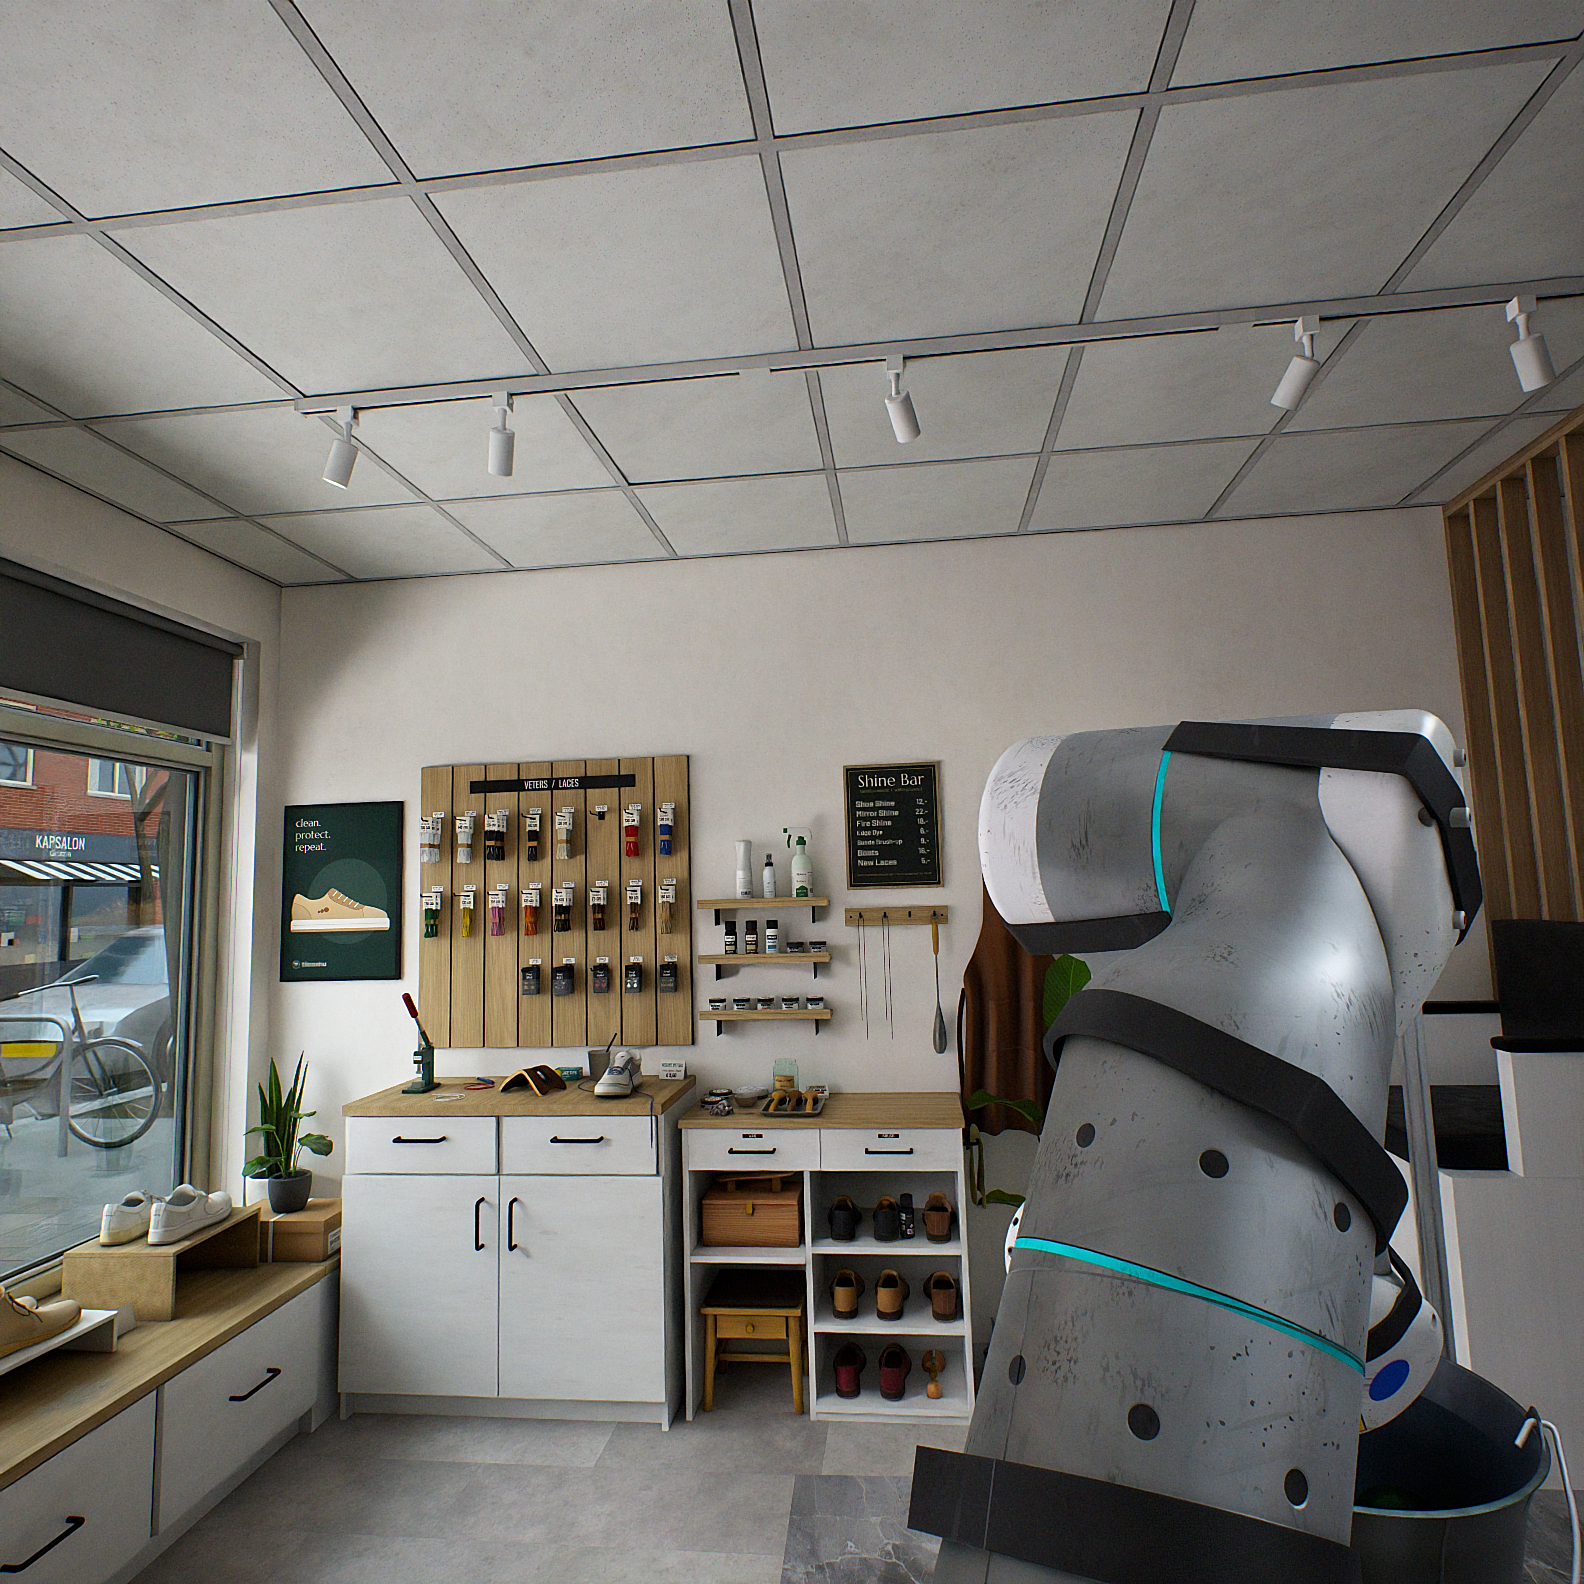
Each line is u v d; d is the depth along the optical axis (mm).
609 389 2185
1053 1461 255
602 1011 3231
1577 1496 1039
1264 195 1672
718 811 3275
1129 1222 278
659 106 1447
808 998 3102
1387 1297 537
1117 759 406
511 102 1431
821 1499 1070
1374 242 1805
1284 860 339
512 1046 3255
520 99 1427
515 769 3355
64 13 1270
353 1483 2482
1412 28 1353
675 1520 2296
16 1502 1828
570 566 3423
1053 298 1946
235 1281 2693
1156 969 320
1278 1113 274
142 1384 2127
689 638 3351
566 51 1348
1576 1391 1907
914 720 3228
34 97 1399
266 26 1298
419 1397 2813
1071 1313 274
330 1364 2827
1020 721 3185
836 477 2759
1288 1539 236
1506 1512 678
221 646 3299
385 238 1716
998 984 3038
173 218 1649
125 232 1682
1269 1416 248
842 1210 3007
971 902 3144
